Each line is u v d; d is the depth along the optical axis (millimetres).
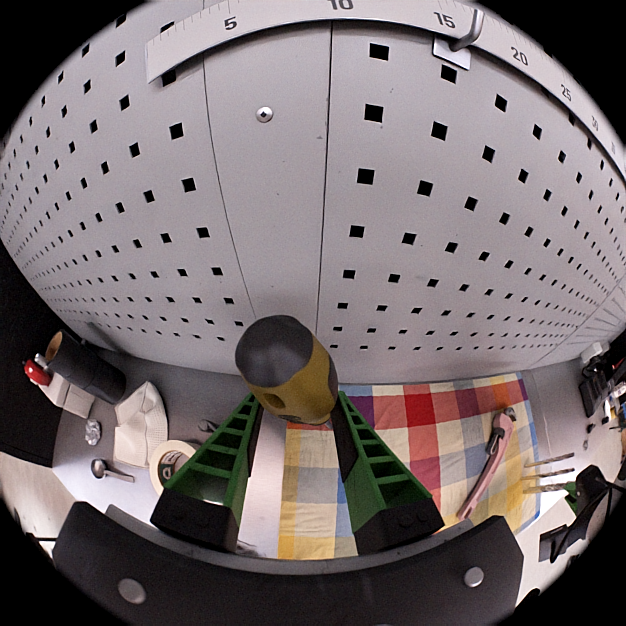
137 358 357
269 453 272
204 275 158
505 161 58
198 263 147
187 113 56
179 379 339
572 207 50
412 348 241
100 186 75
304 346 58
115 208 94
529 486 154
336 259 141
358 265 144
